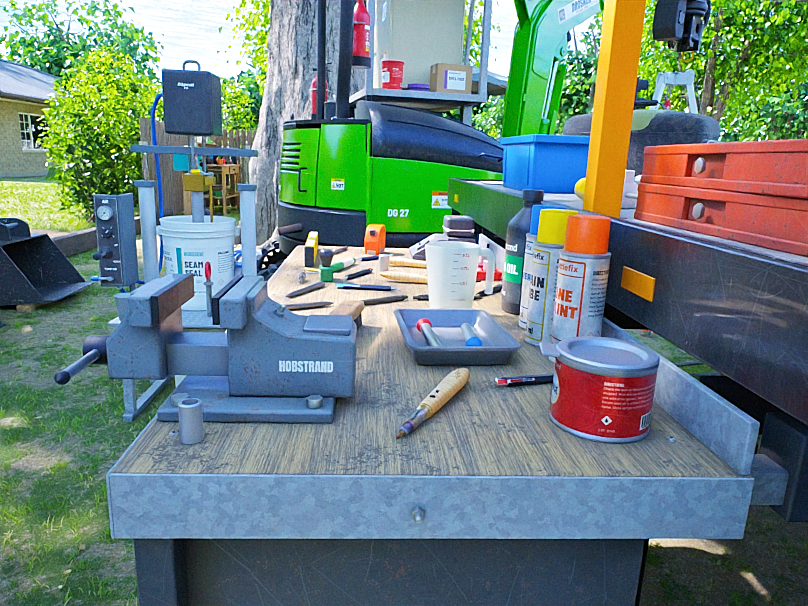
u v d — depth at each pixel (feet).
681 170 2.871
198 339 2.117
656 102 6.880
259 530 1.696
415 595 1.964
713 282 1.973
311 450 1.802
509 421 2.058
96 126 27.840
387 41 11.808
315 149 10.242
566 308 2.572
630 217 3.414
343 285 4.006
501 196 5.183
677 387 2.110
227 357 2.083
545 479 1.705
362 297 3.803
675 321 2.210
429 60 11.920
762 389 1.717
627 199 4.049
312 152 10.291
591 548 1.956
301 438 1.876
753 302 1.766
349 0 9.536
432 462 1.758
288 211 10.988
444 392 2.142
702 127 6.352
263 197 23.110
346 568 1.926
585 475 1.722
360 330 3.074
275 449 1.800
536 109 13.421
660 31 17.349
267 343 2.013
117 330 1.985
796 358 1.584
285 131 11.174
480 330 3.086
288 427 1.948
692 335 2.093
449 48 11.958
